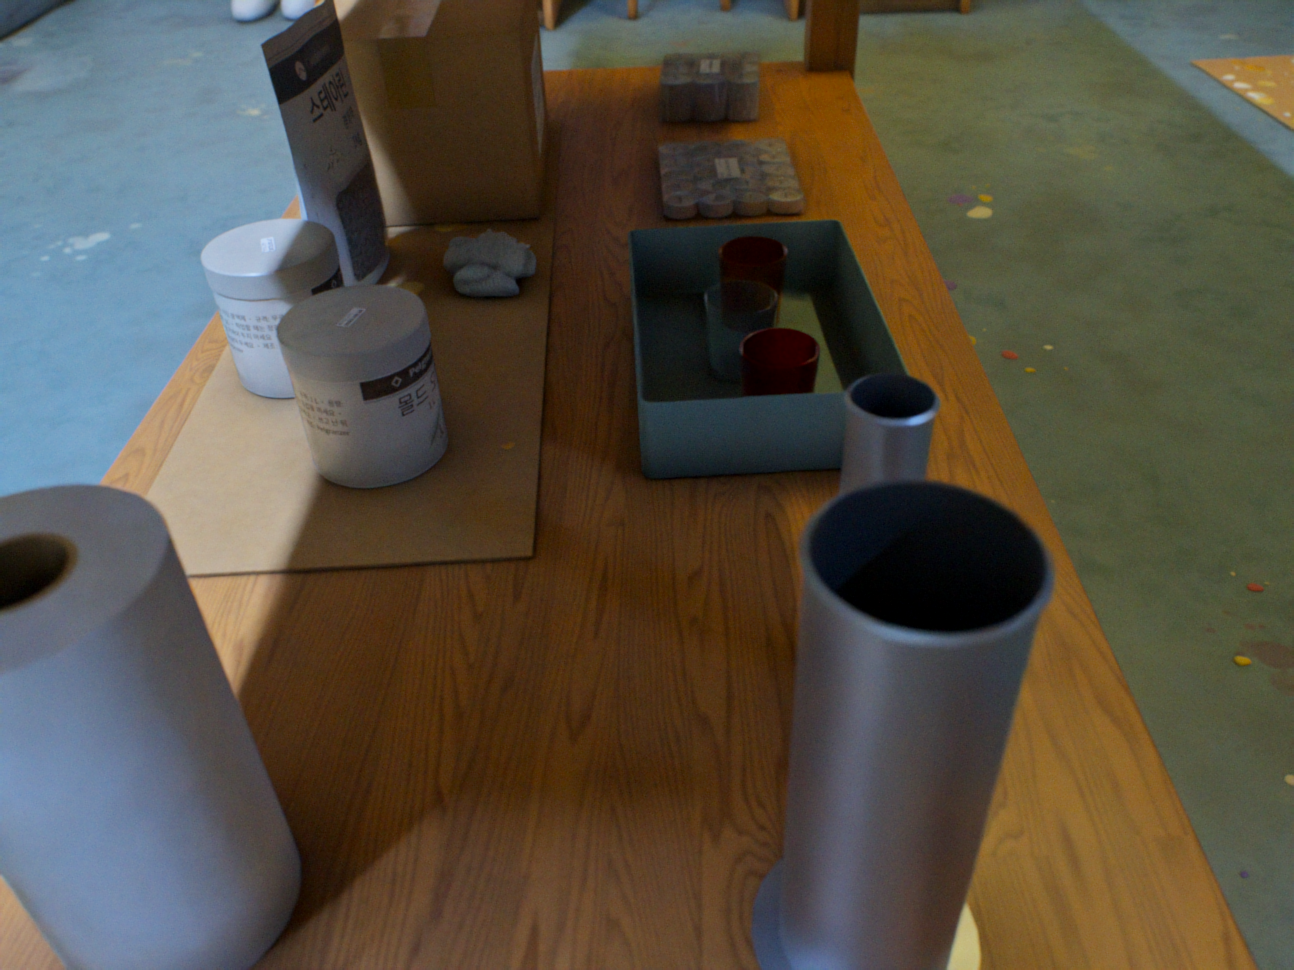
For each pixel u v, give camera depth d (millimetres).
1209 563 998
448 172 1159
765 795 583
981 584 412
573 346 977
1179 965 499
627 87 1568
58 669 378
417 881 551
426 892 545
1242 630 930
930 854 410
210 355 992
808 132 1390
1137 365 1275
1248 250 1500
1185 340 1316
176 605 422
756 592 710
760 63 1634
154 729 419
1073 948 508
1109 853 547
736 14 2605
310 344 752
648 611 700
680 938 520
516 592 720
